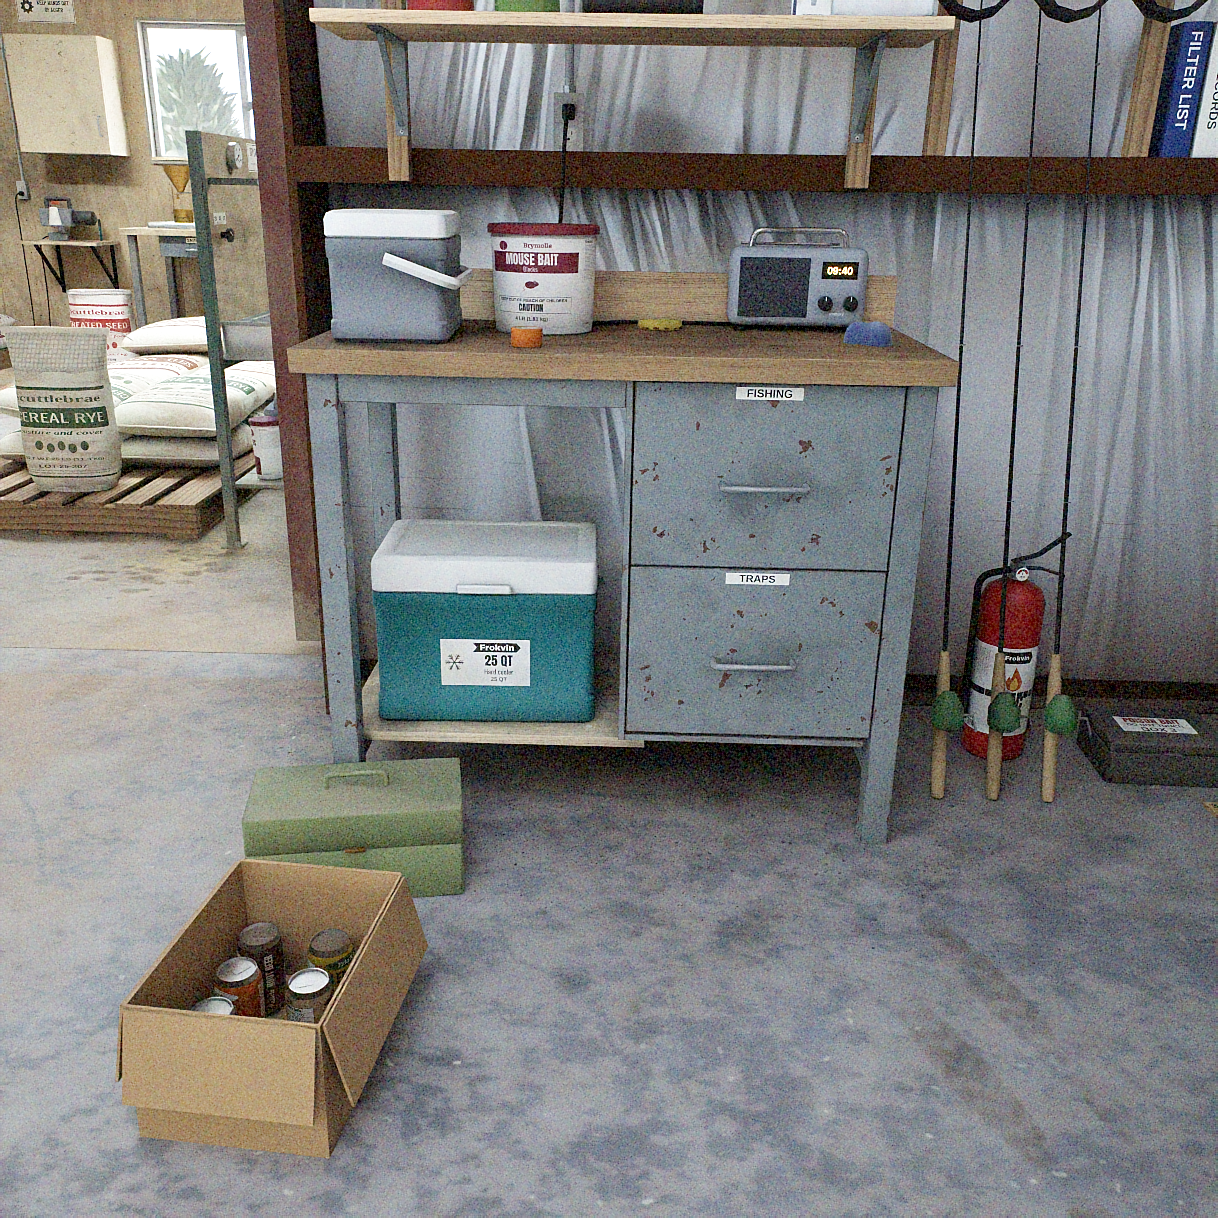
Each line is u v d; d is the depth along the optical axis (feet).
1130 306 8.137
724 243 8.106
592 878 6.662
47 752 8.052
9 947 5.995
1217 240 8.016
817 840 7.100
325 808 6.272
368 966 4.957
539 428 8.543
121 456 13.619
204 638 10.137
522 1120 4.922
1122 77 7.678
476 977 5.807
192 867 6.713
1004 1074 5.235
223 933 5.452
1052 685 7.490
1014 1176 4.695
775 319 7.191
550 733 7.114
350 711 6.873
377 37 6.505
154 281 25.293
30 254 25.188
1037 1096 5.112
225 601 11.058
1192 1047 5.433
